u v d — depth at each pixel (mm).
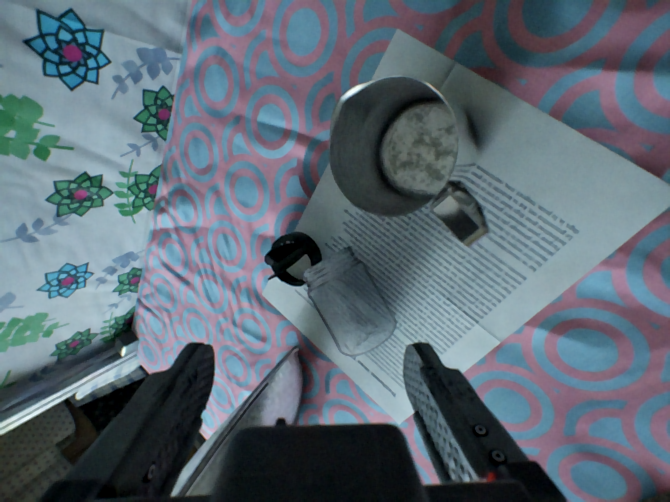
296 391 344
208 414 507
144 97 324
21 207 298
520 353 242
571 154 195
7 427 427
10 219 297
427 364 130
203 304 430
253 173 324
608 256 200
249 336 400
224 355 439
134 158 358
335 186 281
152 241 449
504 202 220
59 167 302
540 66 191
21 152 271
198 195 374
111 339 534
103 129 312
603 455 233
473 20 201
